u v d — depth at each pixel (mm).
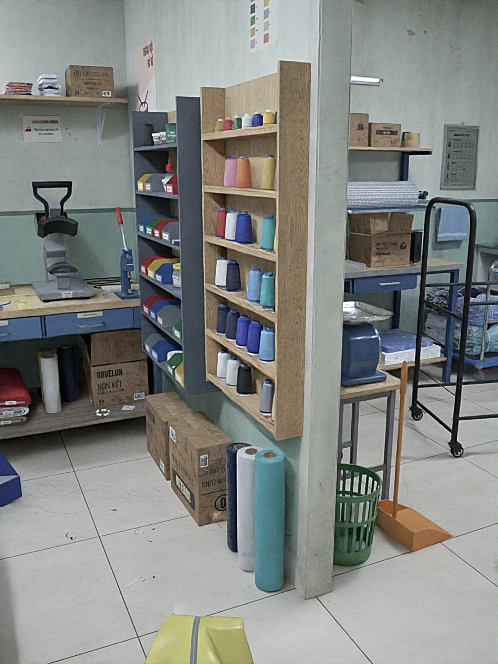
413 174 4419
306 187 1748
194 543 2384
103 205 3554
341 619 1976
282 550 2084
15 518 2545
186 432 2548
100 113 3425
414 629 1929
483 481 2854
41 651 1835
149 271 2775
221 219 2228
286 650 1846
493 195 4787
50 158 3373
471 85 4454
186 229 2313
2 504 2624
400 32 4106
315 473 1954
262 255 1854
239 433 2454
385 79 4141
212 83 2318
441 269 3888
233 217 2139
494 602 2047
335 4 1613
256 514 2050
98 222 3564
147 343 3004
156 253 2949
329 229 1766
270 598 2075
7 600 2054
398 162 4341
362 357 2471
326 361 1870
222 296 2191
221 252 2337
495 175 4748
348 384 2466
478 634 1904
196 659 1378
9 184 3315
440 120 4410
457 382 2988
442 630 1924
